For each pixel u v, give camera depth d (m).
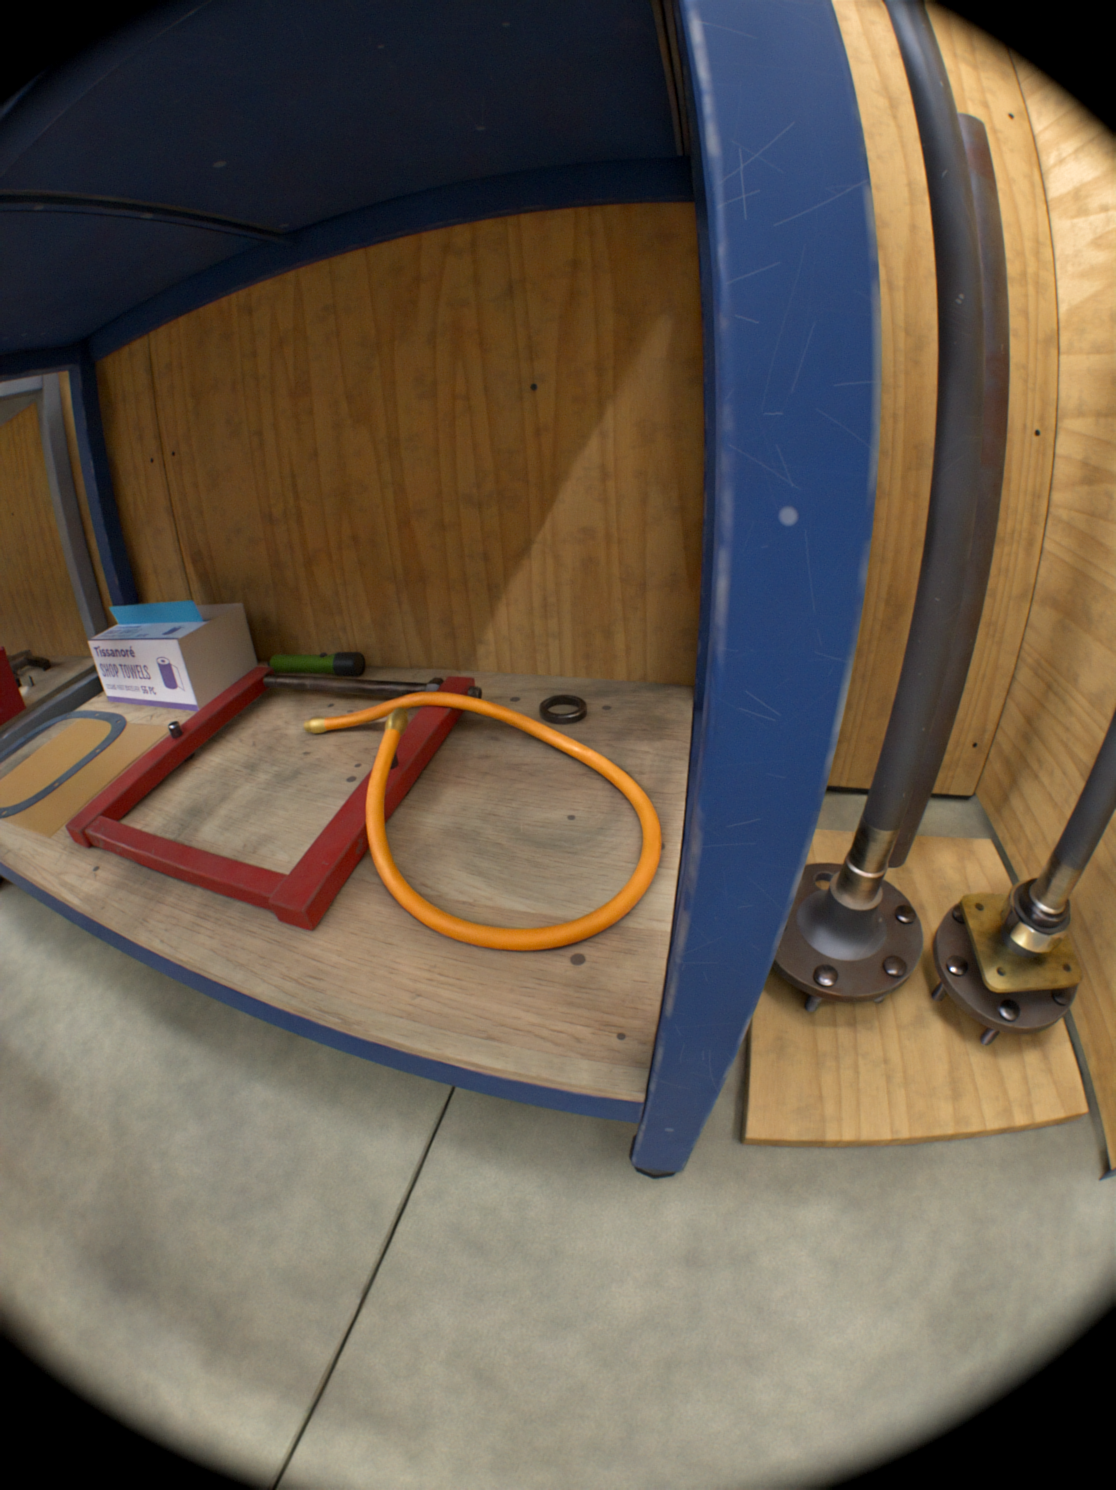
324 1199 0.330
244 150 0.268
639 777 0.547
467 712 0.679
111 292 0.469
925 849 0.607
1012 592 0.544
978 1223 0.241
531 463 0.639
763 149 0.081
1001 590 0.548
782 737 0.154
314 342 0.612
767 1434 0.142
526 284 0.530
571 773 0.559
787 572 0.132
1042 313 0.368
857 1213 0.287
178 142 0.219
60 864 0.446
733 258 0.098
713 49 0.066
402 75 0.216
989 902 0.431
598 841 0.471
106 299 0.484
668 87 0.245
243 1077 0.424
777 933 0.192
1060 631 0.478
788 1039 0.427
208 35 0.114
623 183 0.420
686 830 0.493
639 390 0.566
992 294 0.290
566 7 0.151
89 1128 0.340
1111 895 0.347
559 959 0.369
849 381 0.105
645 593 0.684
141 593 0.899
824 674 0.142
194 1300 0.226
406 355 0.601
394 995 0.345
